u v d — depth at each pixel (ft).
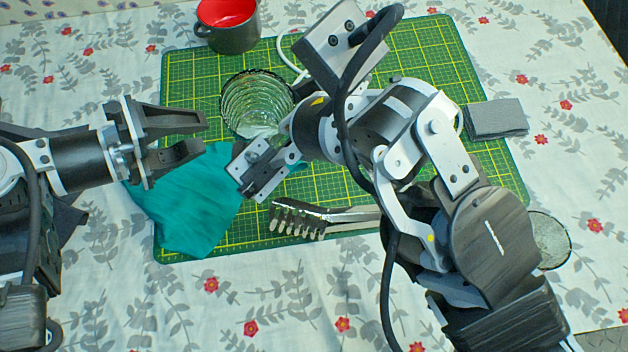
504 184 2.140
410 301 1.891
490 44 2.610
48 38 2.793
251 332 1.855
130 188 2.158
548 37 2.619
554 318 0.884
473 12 2.750
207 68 2.597
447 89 2.445
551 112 2.349
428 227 0.833
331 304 1.899
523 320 0.877
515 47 2.590
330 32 0.747
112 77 2.605
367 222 2.064
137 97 2.521
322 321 1.865
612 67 2.485
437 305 1.027
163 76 2.580
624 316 1.825
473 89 2.437
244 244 2.042
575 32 2.630
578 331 1.804
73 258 2.052
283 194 2.163
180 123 1.313
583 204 2.080
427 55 2.576
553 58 2.536
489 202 0.822
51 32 2.819
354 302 1.899
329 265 1.985
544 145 2.250
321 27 0.740
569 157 2.209
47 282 1.047
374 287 1.927
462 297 0.908
